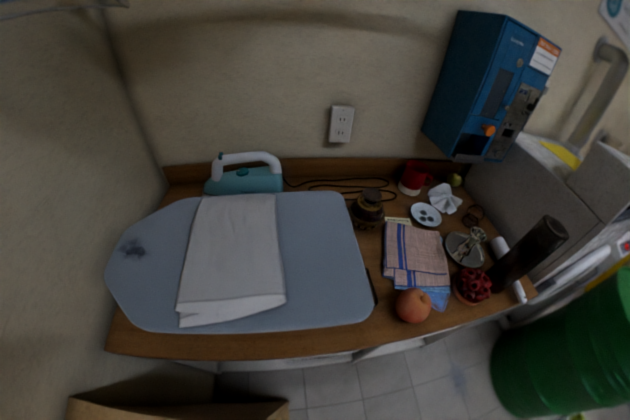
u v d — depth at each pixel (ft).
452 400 3.019
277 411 1.665
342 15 1.425
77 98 0.998
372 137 2.351
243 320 1.138
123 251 1.347
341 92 1.937
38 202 0.781
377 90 1.951
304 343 1.355
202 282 1.235
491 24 1.108
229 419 1.108
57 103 0.839
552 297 2.897
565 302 4.271
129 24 1.139
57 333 0.799
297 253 1.481
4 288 0.518
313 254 1.484
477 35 1.267
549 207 1.593
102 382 1.039
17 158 0.620
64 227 0.979
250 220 1.578
